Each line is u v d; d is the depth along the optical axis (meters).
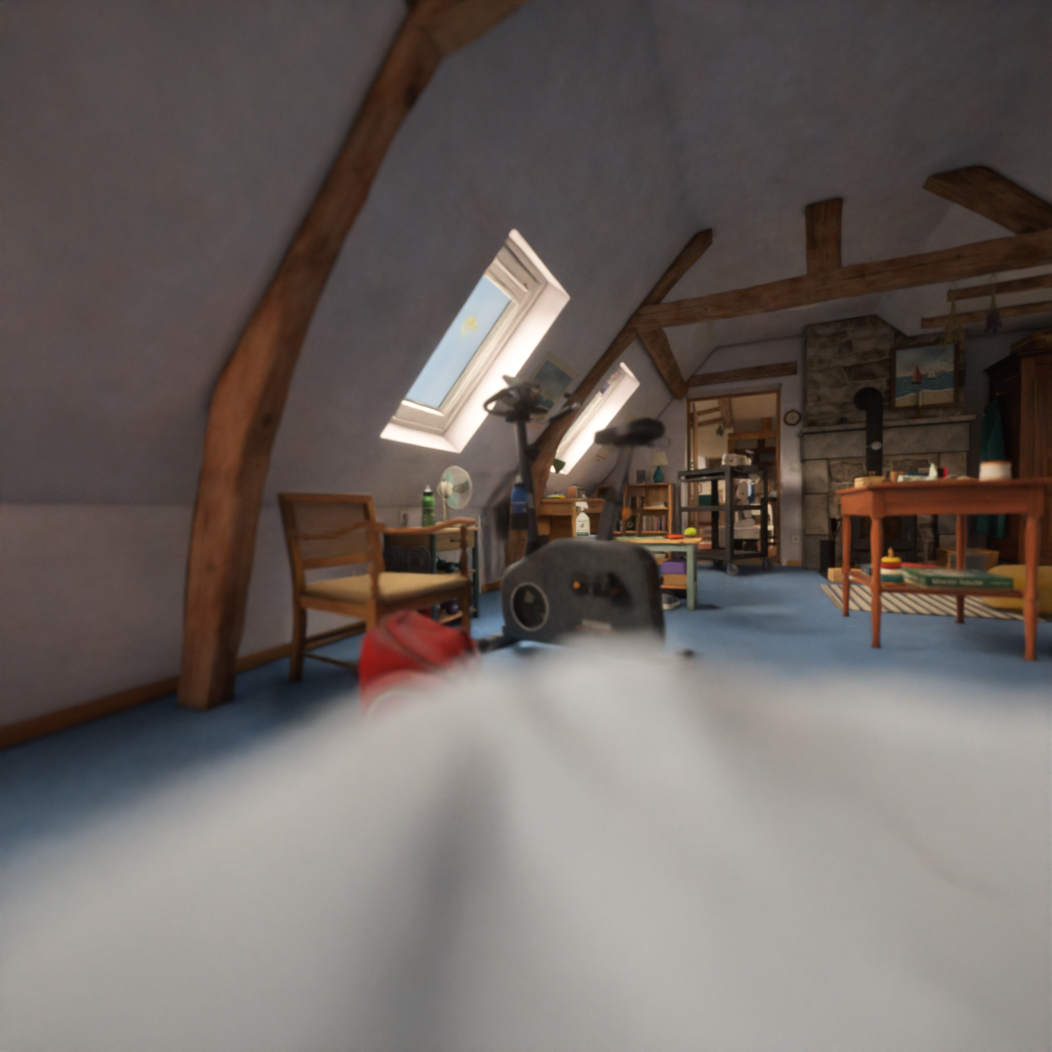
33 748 1.377
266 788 0.144
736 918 0.104
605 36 1.722
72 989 0.077
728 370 5.544
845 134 2.433
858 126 2.384
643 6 1.748
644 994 0.094
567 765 0.161
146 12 0.954
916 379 4.596
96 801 1.110
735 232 3.277
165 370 1.447
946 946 0.095
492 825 0.137
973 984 0.088
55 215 1.059
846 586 2.828
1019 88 2.183
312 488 2.291
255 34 1.084
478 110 1.578
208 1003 0.076
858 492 2.442
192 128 1.118
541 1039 0.084
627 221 2.604
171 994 0.077
